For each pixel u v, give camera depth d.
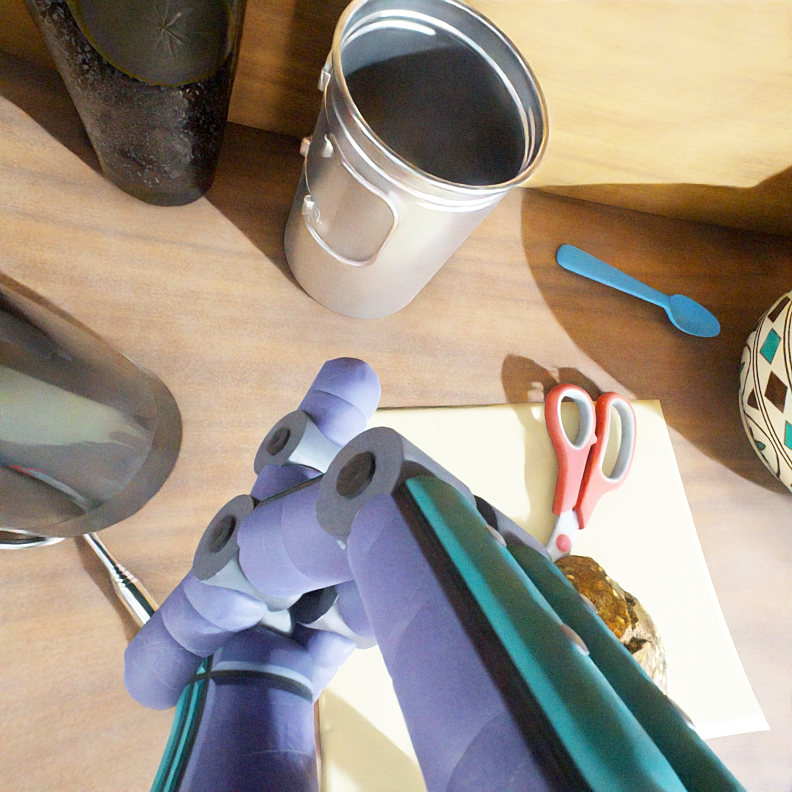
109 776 0.238
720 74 0.344
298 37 0.297
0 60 0.310
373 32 0.246
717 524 0.398
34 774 0.232
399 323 0.352
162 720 0.247
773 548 0.409
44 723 0.235
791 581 0.404
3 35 0.305
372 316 0.337
